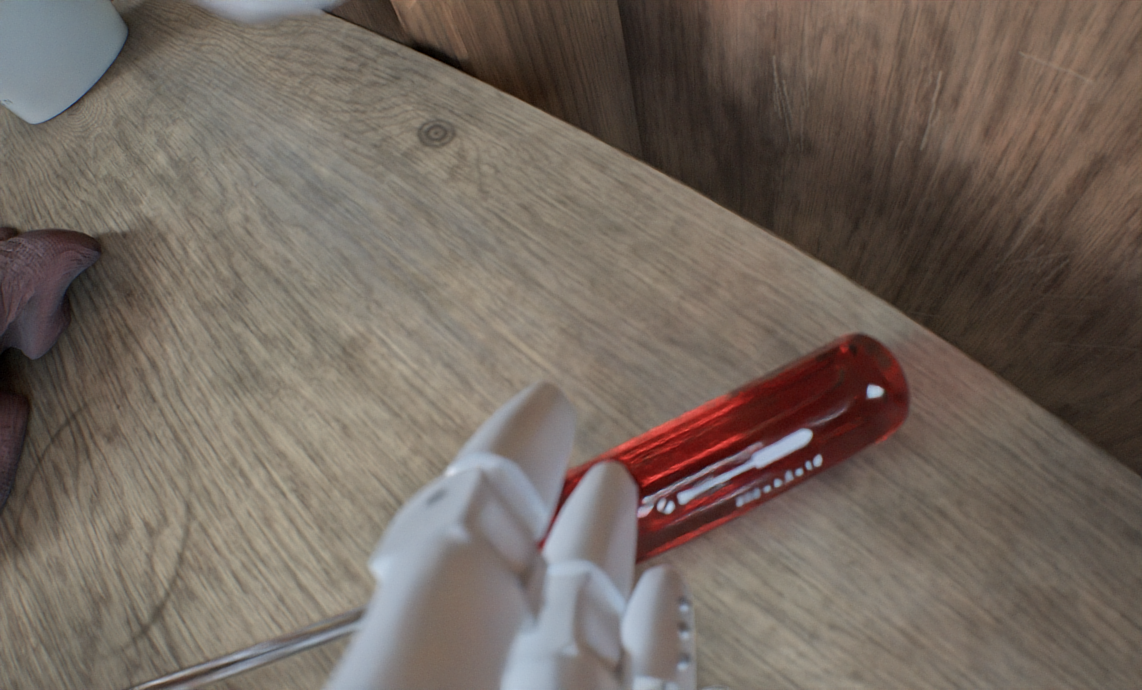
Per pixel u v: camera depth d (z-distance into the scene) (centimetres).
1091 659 10.2
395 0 21.9
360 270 18.4
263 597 14.6
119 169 24.2
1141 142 14.3
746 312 15.4
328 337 17.6
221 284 19.4
